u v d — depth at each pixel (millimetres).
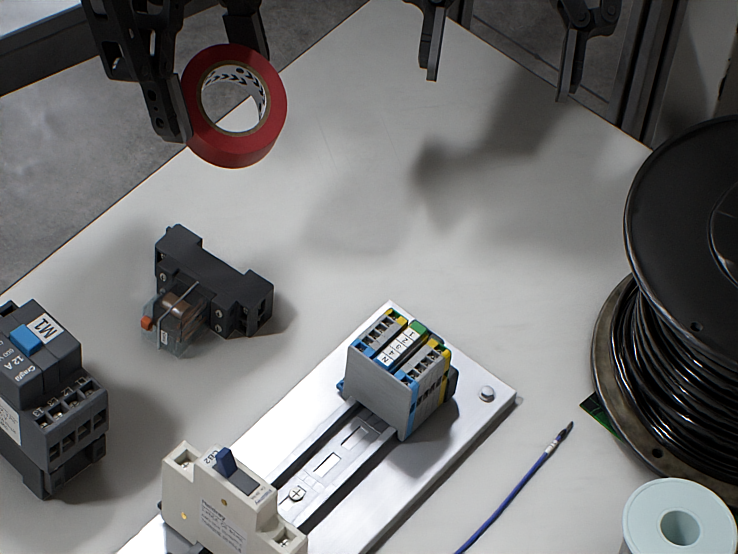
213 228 1232
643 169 1131
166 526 1090
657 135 1338
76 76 2627
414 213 1253
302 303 1202
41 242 2454
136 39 1067
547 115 1314
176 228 1196
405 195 1262
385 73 1325
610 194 1277
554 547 1114
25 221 2471
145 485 1115
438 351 1123
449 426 1147
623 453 1157
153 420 1142
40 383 1059
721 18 1245
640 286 1083
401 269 1225
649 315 1139
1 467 1114
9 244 2447
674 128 1324
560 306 1218
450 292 1217
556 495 1135
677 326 1066
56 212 2484
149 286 1200
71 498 1106
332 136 1287
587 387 1183
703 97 1292
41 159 2535
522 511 1127
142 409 1146
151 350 1172
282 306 1200
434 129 1298
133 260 1211
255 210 1243
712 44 1262
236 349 1177
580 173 1286
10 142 2547
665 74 2018
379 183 1266
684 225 1109
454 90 1321
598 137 1307
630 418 1161
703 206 1119
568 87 1198
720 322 1070
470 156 1287
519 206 1264
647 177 1128
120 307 1189
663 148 1141
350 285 1214
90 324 1179
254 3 1137
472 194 1267
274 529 1031
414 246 1237
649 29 1961
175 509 1073
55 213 2483
